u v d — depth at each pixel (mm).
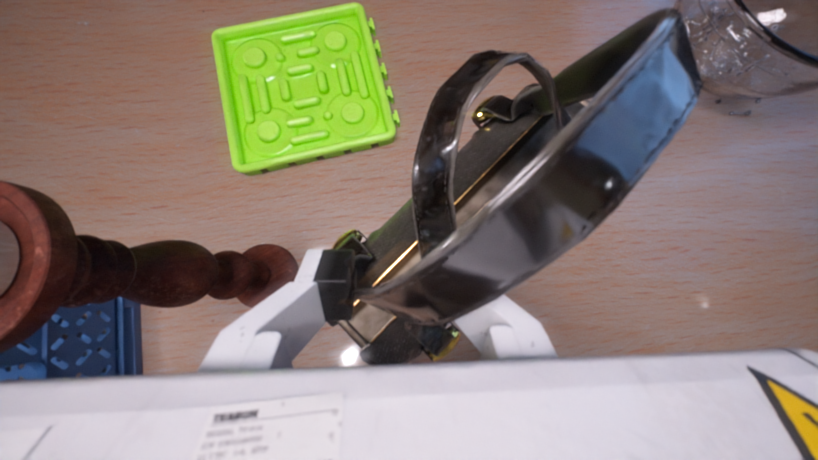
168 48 376
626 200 358
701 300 339
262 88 353
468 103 94
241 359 58
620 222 353
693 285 342
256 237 339
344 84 356
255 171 343
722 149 372
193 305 324
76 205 339
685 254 348
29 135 352
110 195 342
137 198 343
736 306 339
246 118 346
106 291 146
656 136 54
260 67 363
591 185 50
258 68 363
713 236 353
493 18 396
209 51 377
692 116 379
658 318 335
